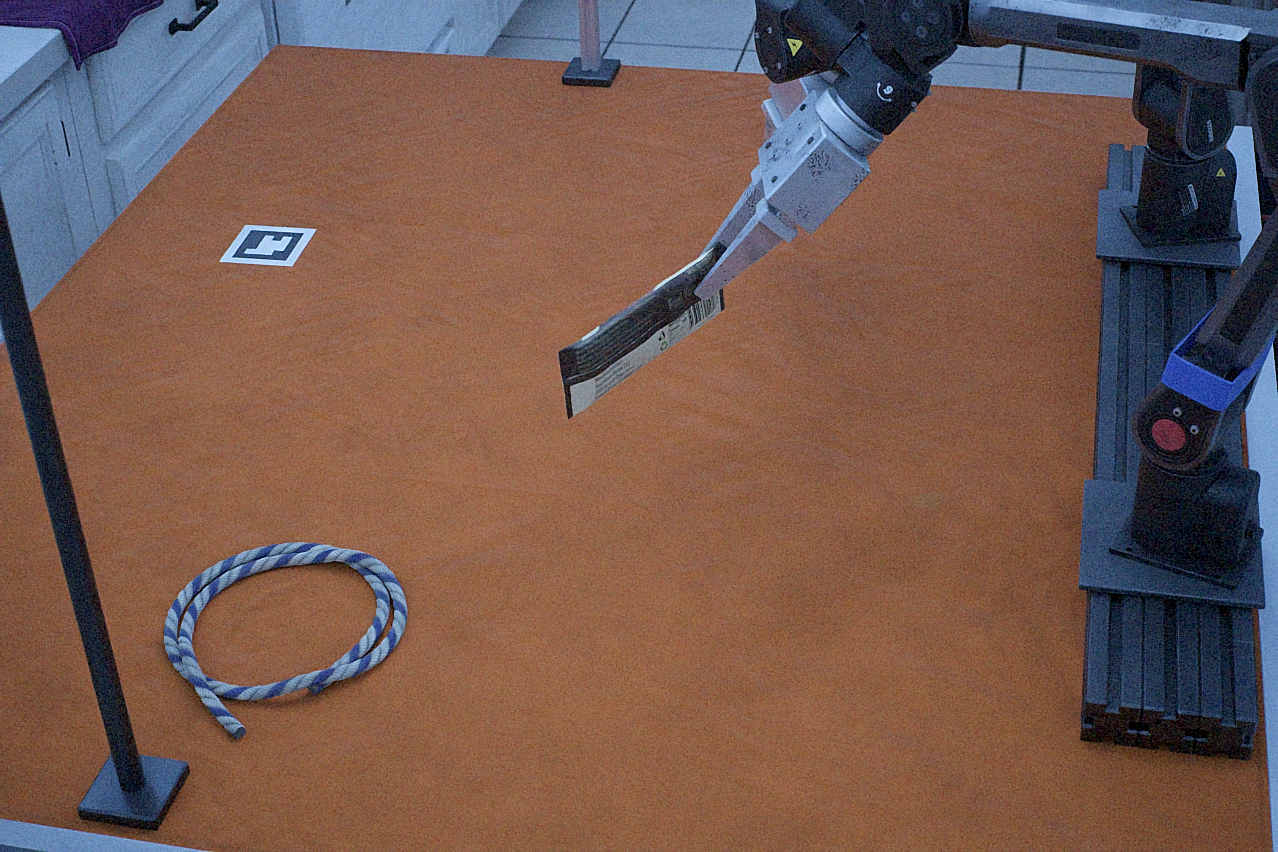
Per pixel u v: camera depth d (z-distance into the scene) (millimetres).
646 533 1597
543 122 2250
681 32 4545
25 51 2274
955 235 1998
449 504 1638
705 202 2074
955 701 1418
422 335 1866
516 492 1649
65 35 2327
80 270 1993
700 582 1542
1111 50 1298
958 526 1592
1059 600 1510
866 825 1319
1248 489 1421
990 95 2276
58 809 1353
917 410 1734
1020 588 1523
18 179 2323
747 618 1503
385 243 2020
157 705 1440
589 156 2173
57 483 1196
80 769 1385
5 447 1728
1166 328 1774
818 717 1409
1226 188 1864
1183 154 1831
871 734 1392
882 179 2106
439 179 2138
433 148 2202
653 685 1443
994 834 1308
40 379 1157
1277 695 1416
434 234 2033
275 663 1476
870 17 1392
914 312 1874
